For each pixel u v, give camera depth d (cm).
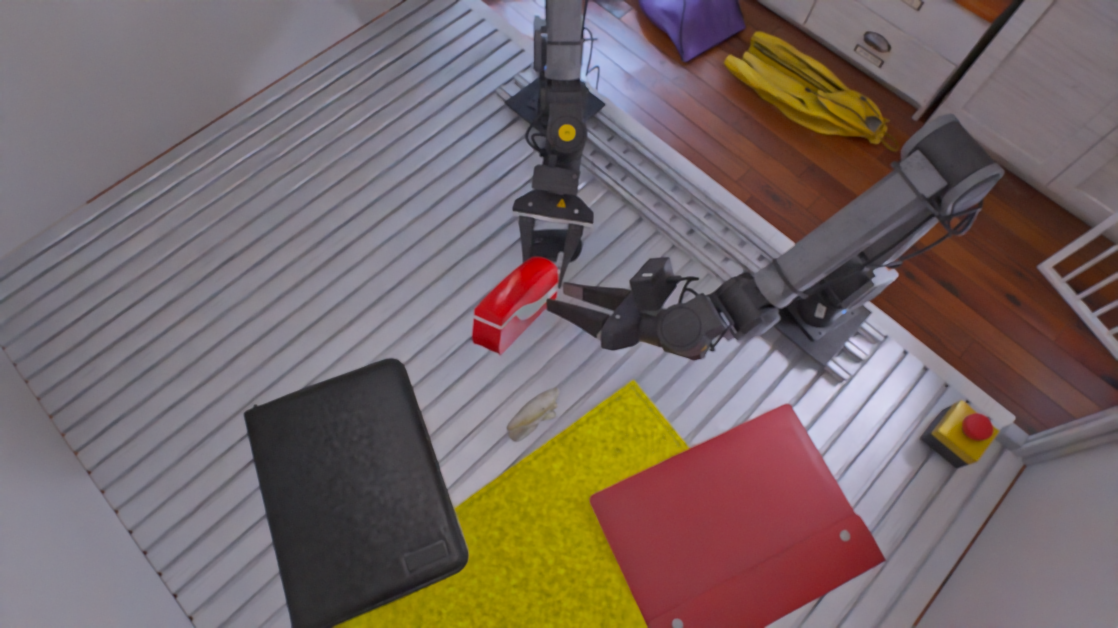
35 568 67.9
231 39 115.2
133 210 115.5
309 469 94.9
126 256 111.7
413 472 94.9
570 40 94.5
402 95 128.3
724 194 119.7
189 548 93.9
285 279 110.5
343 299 109.6
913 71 208.1
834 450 100.5
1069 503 82.2
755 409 103.0
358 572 89.1
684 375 105.0
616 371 105.0
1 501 71.8
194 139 122.0
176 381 102.8
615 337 85.6
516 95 124.5
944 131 67.7
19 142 100.6
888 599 91.9
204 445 98.8
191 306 108.1
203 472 98.3
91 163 111.7
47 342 105.9
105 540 85.7
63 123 103.6
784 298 79.4
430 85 128.5
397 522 91.9
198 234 114.2
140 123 113.4
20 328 105.9
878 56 213.8
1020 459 100.4
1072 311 192.9
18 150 101.3
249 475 97.1
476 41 133.6
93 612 70.9
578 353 106.1
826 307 99.3
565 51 95.3
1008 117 195.3
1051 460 94.8
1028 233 203.8
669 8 224.8
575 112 92.5
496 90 125.7
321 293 110.9
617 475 97.8
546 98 99.3
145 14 101.5
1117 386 183.5
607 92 223.4
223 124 123.6
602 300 94.3
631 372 105.0
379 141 122.7
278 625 89.0
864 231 72.7
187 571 91.5
